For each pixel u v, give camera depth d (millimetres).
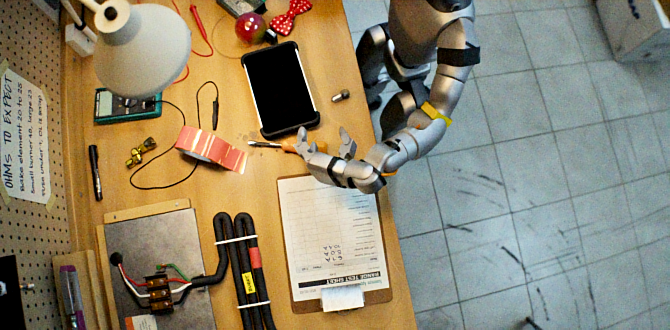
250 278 971
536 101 2058
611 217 1969
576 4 2177
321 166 871
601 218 1966
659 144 2050
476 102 2043
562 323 1871
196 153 944
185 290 941
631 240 1952
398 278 1005
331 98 1075
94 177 1002
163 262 963
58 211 866
